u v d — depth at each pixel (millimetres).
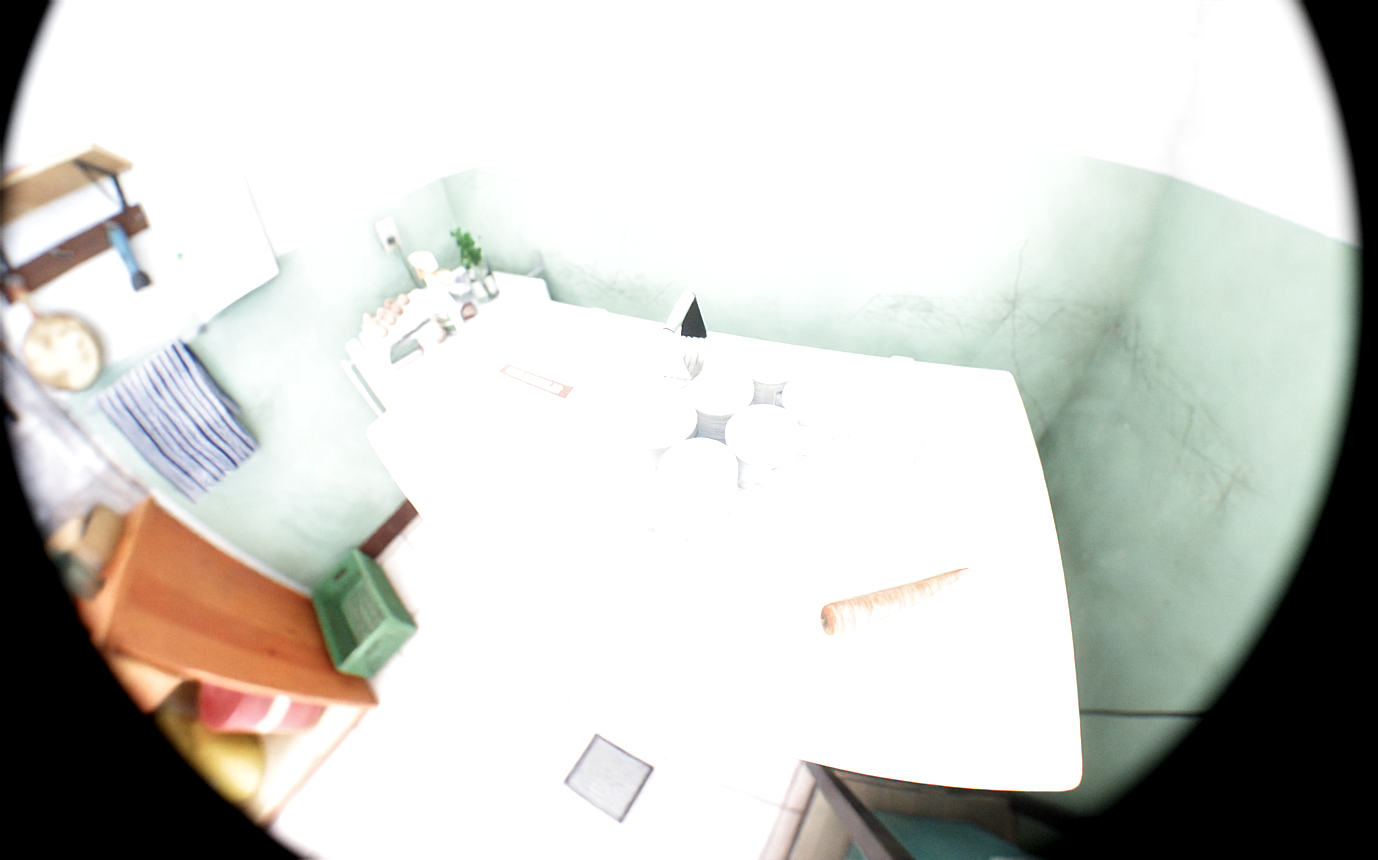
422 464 400
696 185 686
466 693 422
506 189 956
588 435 457
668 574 270
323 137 656
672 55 563
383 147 871
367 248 884
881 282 601
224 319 421
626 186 762
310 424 666
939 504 263
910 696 105
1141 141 197
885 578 215
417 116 963
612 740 363
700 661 182
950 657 120
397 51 798
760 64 508
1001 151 374
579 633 210
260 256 476
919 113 424
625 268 888
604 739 364
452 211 1177
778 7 437
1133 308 279
